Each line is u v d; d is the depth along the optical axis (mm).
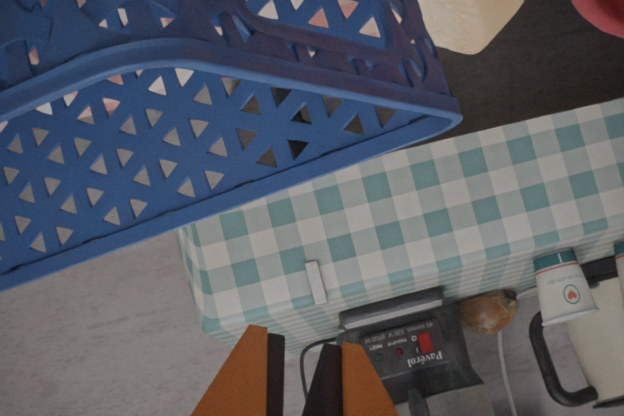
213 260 2036
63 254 633
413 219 2024
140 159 616
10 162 646
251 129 591
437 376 2313
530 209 2014
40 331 2877
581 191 2012
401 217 2025
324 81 452
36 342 2874
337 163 573
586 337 2416
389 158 2038
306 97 580
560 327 2803
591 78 2869
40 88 391
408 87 502
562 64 2878
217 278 2032
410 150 2038
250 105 2912
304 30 453
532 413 2783
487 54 2892
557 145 2022
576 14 2890
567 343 2797
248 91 592
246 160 593
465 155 2032
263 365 155
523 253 2055
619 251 2183
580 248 2172
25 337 2877
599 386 2416
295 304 2021
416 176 2032
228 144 596
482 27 686
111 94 622
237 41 416
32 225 642
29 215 642
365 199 2032
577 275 2104
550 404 2783
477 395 2330
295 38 446
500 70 2885
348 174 2038
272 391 153
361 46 484
